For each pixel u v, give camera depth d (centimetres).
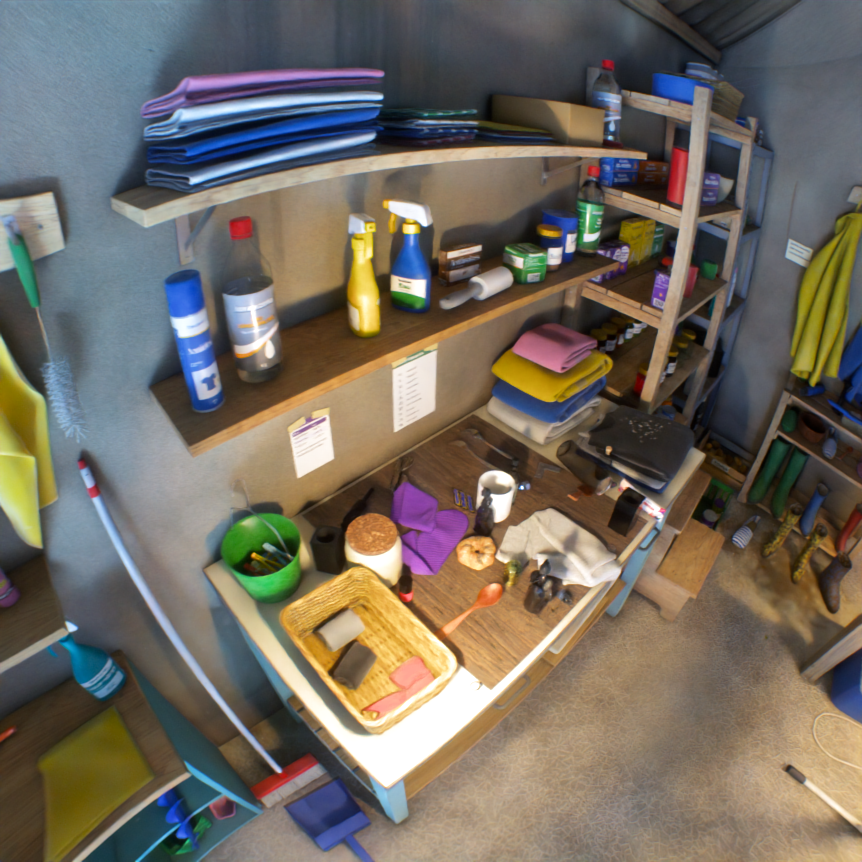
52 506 71.8
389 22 73.4
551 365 136.8
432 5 76.4
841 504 223.2
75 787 69.2
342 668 85.1
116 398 75.6
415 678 88.0
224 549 97.7
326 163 57.7
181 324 64.7
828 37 150.7
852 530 201.8
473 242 114.6
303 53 67.0
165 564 98.5
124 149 55.7
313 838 116.9
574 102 122.7
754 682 161.6
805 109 162.3
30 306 55.9
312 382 81.0
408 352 92.1
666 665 175.8
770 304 223.0
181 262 73.6
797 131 167.9
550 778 141.5
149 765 74.5
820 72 154.9
